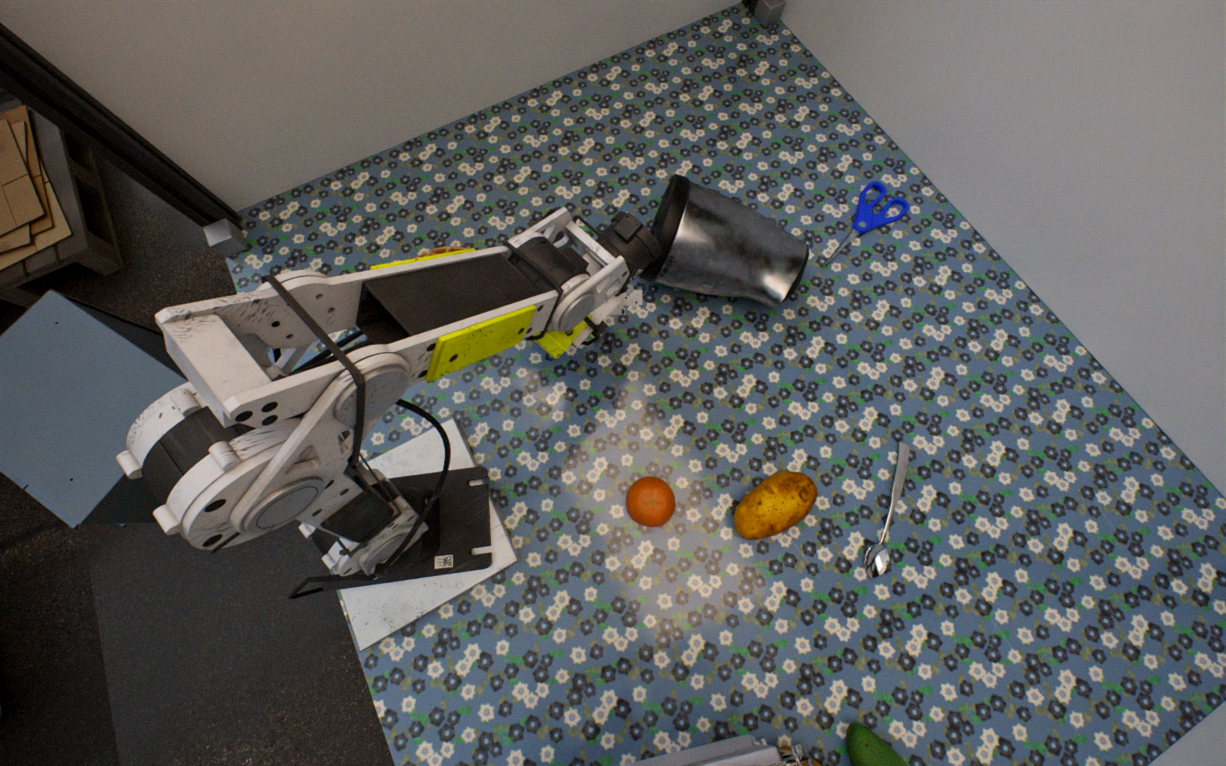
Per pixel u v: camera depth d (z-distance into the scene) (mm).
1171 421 634
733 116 827
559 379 677
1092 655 565
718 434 651
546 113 832
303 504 267
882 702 551
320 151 752
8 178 1566
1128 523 612
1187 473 632
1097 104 551
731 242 595
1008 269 730
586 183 784
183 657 1265
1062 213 634
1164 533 608
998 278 725
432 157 803
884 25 729
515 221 762
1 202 1536
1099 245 614
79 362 1163
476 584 579
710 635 574
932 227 754
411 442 633
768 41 883
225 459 220
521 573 597
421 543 524
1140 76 509
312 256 743
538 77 834
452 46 713
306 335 270
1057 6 542
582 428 655
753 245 604
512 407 665
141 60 548
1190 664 562
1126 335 634
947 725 544
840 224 757
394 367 241
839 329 700
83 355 1169
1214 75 464
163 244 1669
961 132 701
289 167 749
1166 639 570
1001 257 735
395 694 556
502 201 774
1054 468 635
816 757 535
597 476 634
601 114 830
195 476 221
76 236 1531
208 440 227
